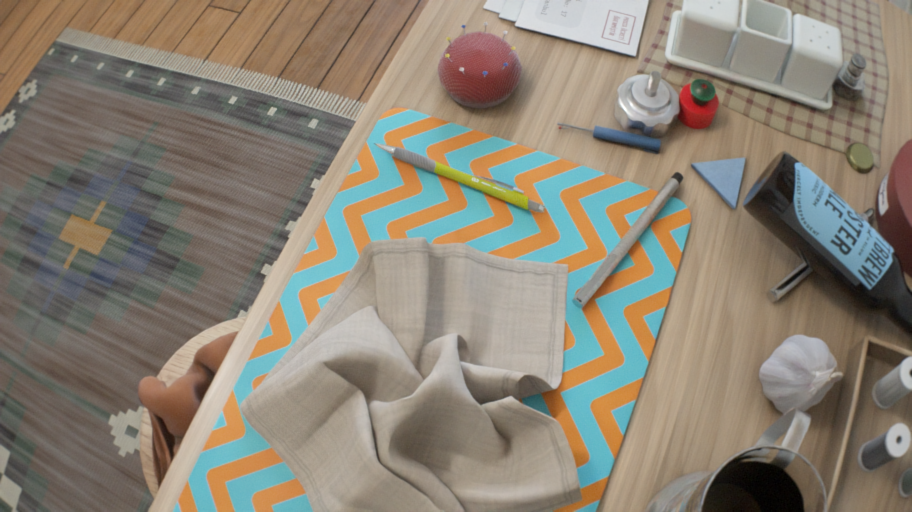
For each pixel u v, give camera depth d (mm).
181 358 848
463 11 675
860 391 492
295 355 525
